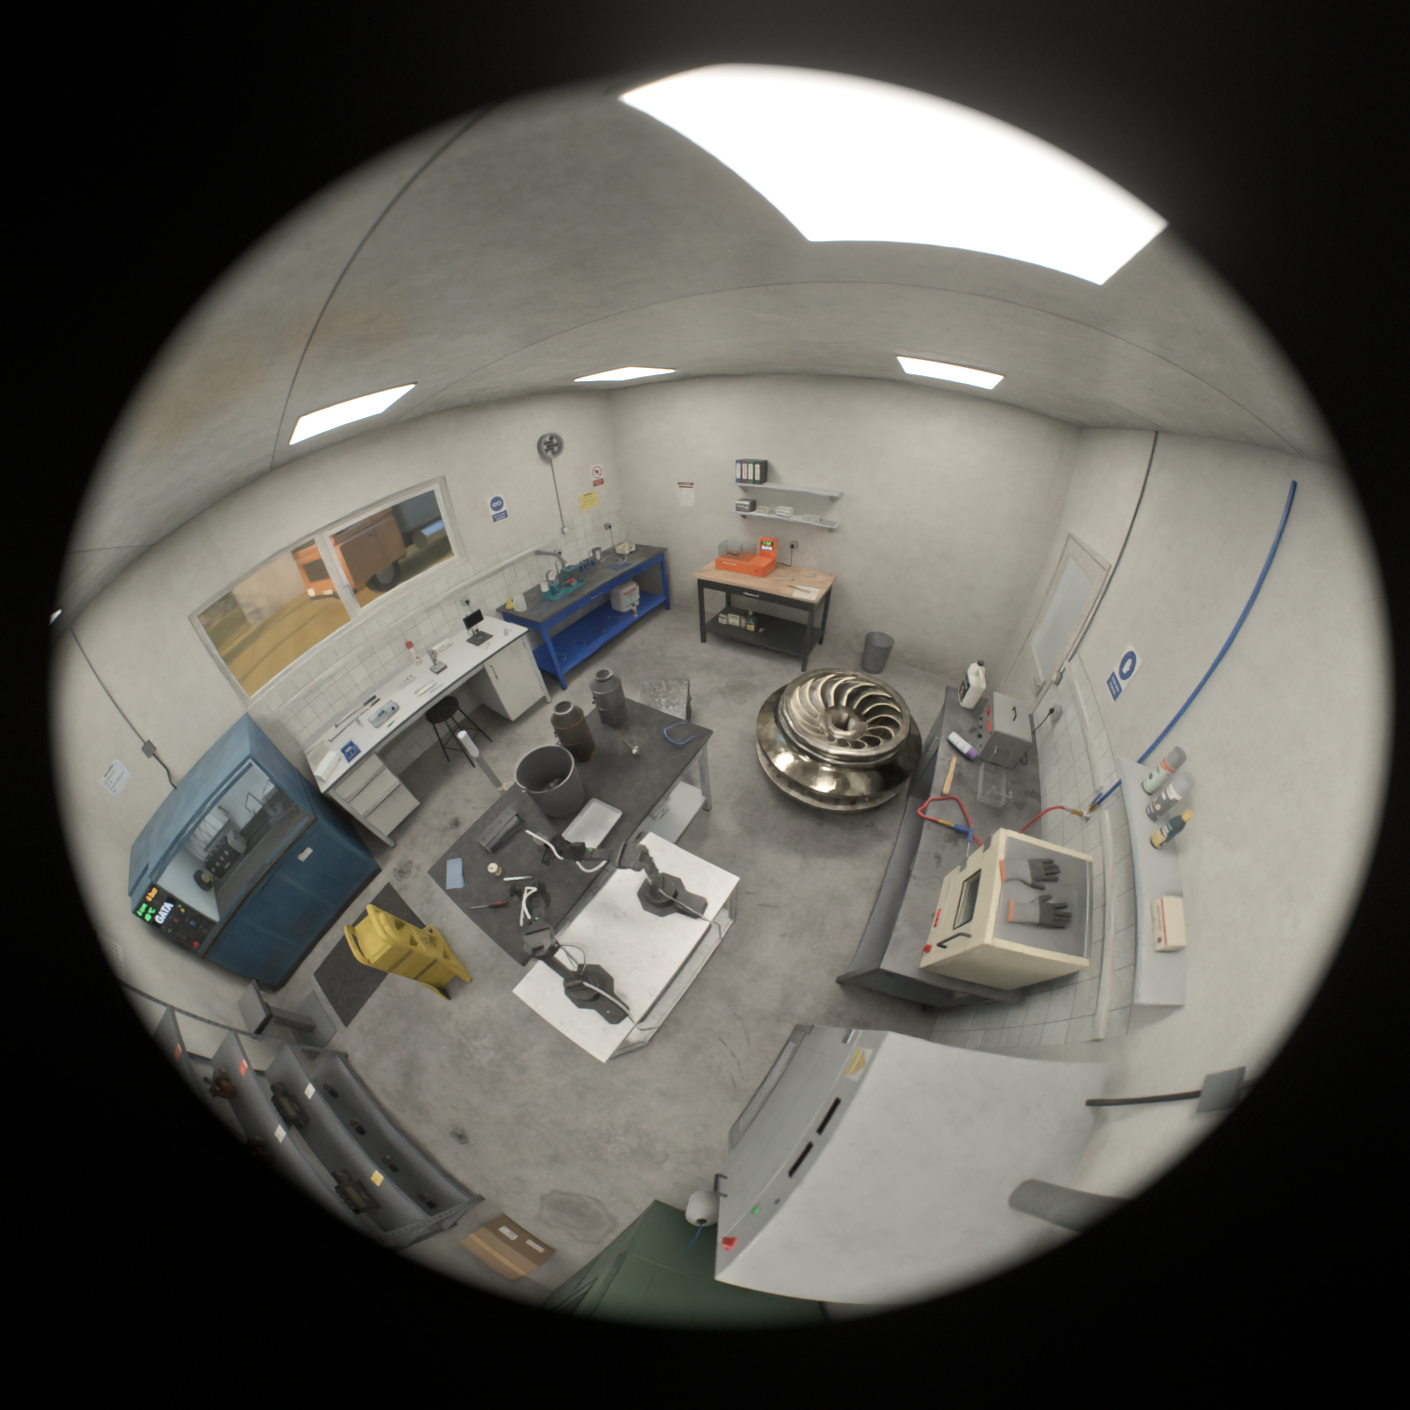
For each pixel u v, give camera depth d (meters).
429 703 2.447
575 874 1.548
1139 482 1.069
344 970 1.477
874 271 0.476
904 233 0.268
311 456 1.348
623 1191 0.751
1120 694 1.228
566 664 3.867
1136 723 1.056
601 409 3.494
